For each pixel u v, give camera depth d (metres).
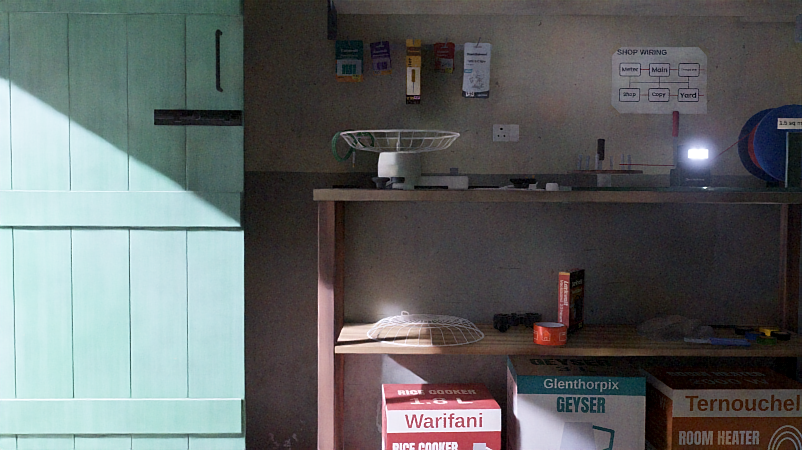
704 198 2.027
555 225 2.432
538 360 2.321
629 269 2.439
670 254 2.435
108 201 2.157
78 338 2.188
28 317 2.181
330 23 2.377
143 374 2.199
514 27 2.402
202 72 2.161
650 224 2.431
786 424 2.127
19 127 2.153
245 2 2.402
